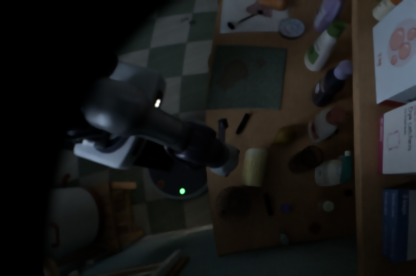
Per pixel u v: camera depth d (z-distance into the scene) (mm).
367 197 437
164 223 1241
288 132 684
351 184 907
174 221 1277
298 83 691
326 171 709
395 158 375
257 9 502
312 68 674
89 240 645
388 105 397
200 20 864
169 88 975
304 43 640
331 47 557
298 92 703
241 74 583
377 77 365
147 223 1171
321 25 597
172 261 571
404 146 349
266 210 781
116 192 904
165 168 936
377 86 373
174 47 864
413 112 315
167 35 791
